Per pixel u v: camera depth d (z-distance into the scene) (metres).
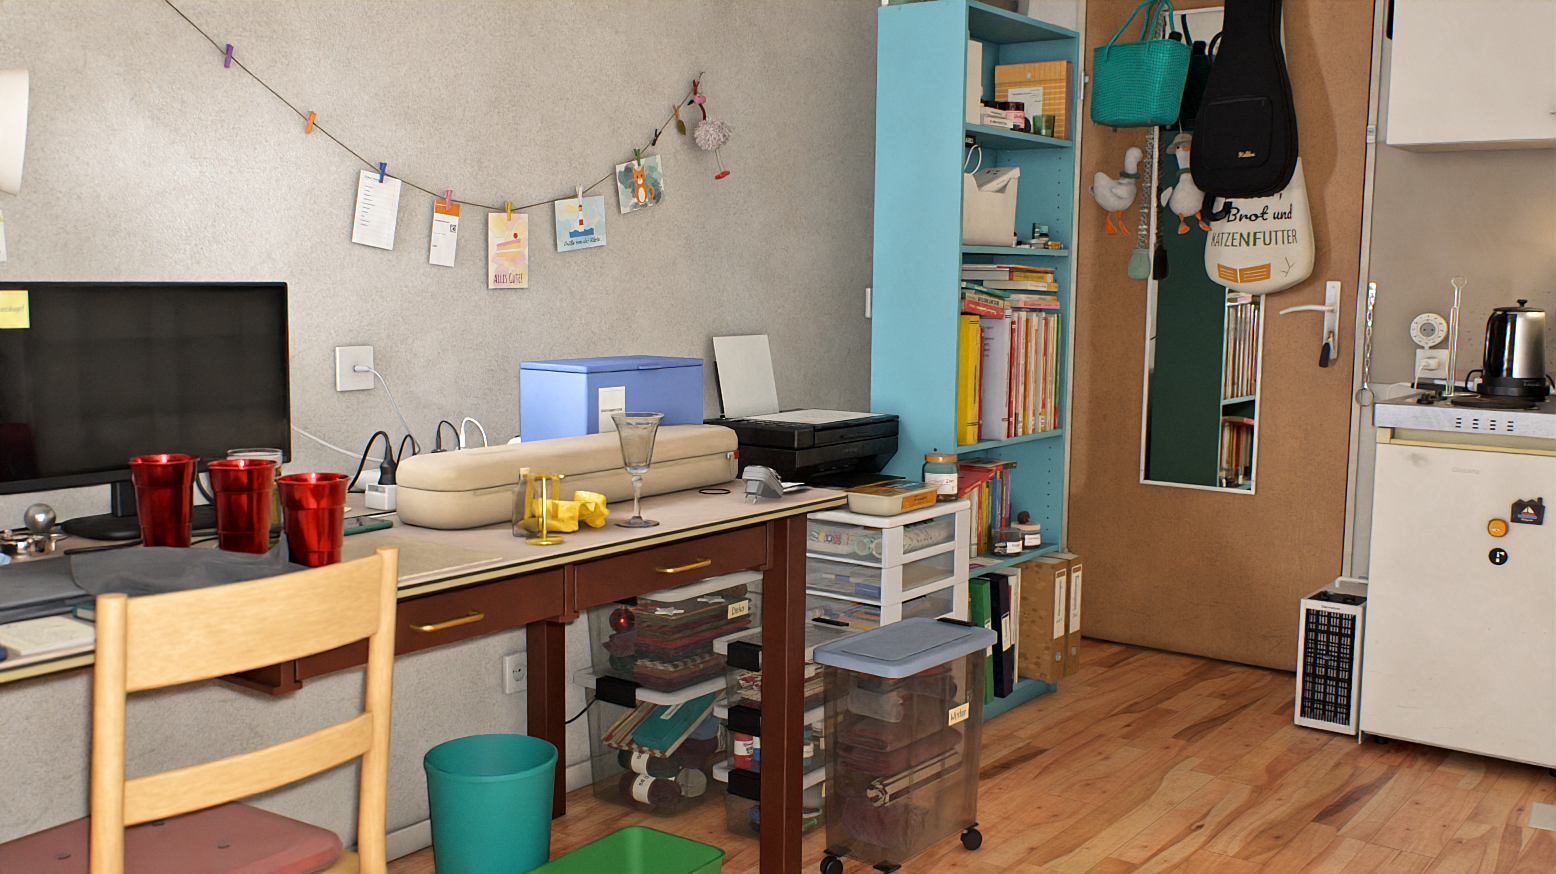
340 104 2.638
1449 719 3.477
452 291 2.878
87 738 2.352
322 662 1.820
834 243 3.906
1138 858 2.913
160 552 1.833
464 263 2.897
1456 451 3.418
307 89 2.581
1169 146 4.217
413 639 1.932
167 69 2.371
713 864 2.579
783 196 3.711
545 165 3.050
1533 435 3.299
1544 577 3.331
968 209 3.505
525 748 2.765
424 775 2.918
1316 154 4.108
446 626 1.936
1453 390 3.744
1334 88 4.064
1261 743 3.638
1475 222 3.884
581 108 3.120
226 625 1.454
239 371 2.321
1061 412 3.974
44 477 2.088
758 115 3.604
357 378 2.704
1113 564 4.574
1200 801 3.233
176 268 2.410
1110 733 3.702
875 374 3.621
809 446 3.291
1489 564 3.397
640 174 3.265
